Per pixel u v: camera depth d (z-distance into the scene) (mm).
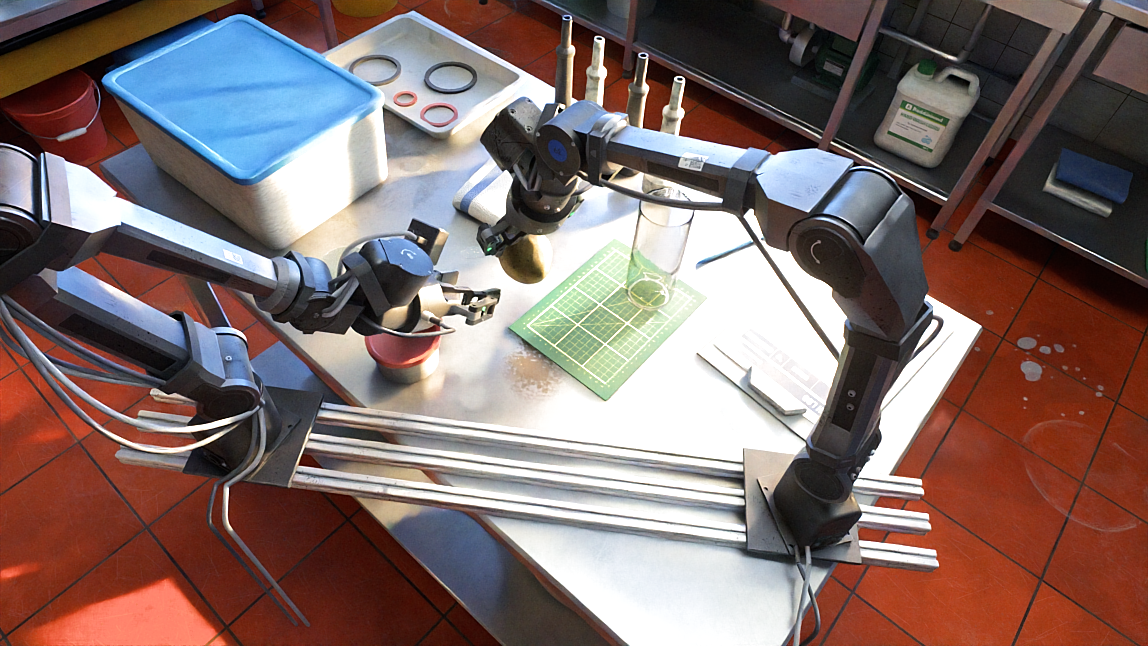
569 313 1027
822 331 670
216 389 720
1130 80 1747
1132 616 1636
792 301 1056
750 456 870
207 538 1663
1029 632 1605
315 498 1736
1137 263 2044
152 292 2111
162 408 1871
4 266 516
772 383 952
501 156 756
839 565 1686
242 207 1027
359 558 1650
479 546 1453
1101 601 1655
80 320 608
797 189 551
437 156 1235
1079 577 1689
